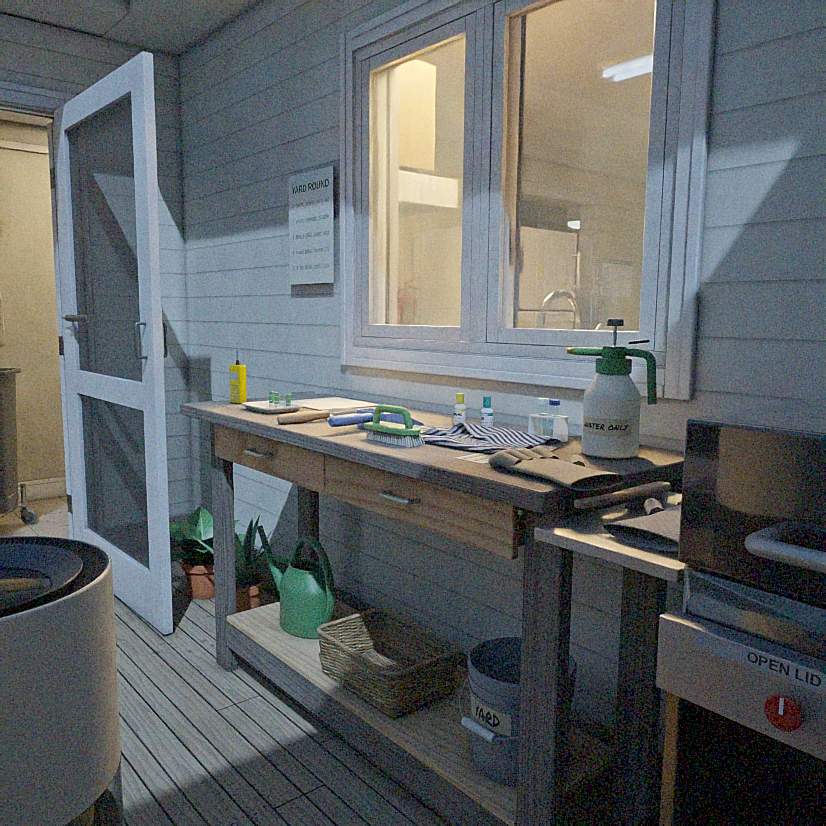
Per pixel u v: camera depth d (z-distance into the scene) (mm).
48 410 4628
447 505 1483
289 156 2794
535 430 1742
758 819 1200
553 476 1260
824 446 824
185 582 3240
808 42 1369
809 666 827
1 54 3023
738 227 1496
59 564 687
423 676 1833
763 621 899
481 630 2177
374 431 1824
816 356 1400
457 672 2043
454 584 2254
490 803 1496
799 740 837
